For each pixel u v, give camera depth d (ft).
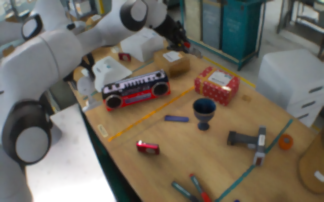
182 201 2.138
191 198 2.093
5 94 0.935
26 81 0.936
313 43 9.842
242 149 2.543
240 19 6.911
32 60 0.945
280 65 3.719
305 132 2.539
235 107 3.107
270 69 3.942
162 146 2.743
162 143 2.779
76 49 1.192
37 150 0.912
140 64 4.280
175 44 2.237
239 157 2.462
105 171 5.011
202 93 3.341
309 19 10.767
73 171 2.879
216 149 2.605
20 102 0.874
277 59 3.884
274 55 4.005
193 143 2.722
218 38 8.492
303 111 3.942
